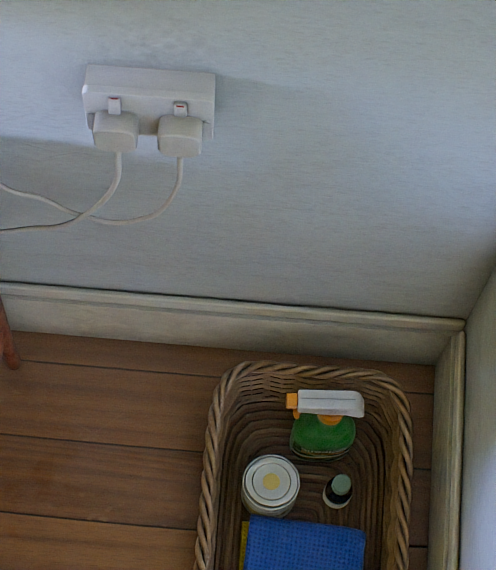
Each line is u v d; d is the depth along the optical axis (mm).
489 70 1166
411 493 1723
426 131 1282
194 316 1777
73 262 1673
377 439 1846
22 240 1618
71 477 1819
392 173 1373
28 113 1308
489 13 1081
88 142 1359
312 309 1747
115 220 1450
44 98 1277
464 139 1291
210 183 1429
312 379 1788
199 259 1632
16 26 1156
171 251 1615
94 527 1796
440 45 1135
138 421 1851
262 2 1095
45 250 1642
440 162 1341
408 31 1118
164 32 1150
